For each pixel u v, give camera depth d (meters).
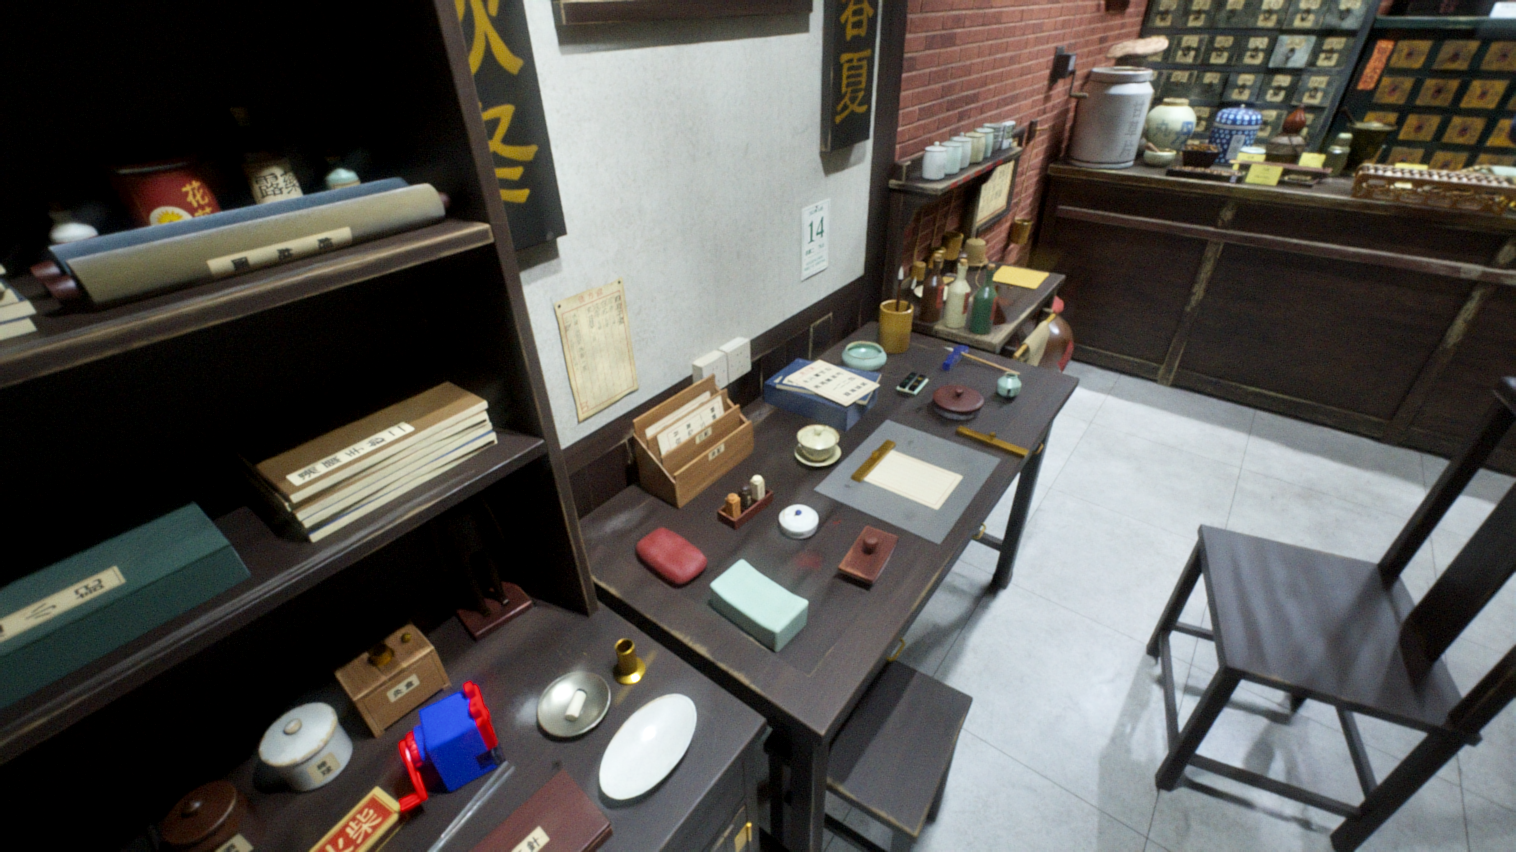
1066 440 2.912
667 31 1.138
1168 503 2.542
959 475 1.427
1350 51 3.293
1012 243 3.147
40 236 0.610
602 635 1.041
